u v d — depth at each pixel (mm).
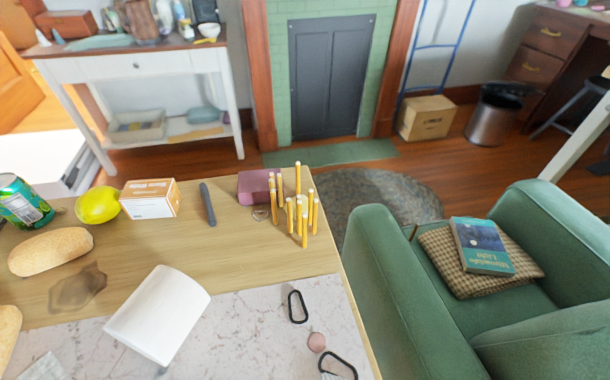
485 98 2012
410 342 569
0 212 544
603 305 422
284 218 603
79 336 437
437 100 2013
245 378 392
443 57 2165
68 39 1486
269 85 1694
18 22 3527
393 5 1550
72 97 2718
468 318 750
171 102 2014
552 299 811
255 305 466
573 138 1007
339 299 471
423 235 904
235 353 415
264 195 611
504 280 776
